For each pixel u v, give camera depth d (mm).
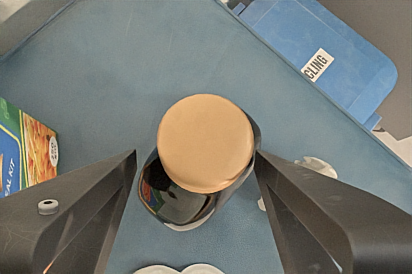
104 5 269
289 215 121
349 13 670
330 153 252
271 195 127
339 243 76
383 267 71
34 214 78
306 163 219
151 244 233
